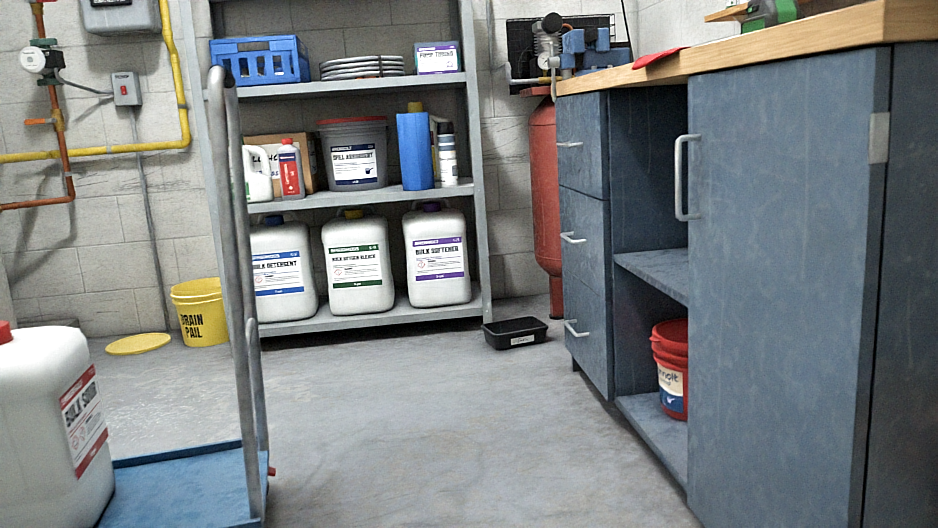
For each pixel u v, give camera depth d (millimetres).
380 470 1620
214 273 2913
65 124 2715
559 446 1676
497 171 2963
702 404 1141
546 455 1636
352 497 1509
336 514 1446
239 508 1280
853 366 733
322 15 2744
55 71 2482
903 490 765
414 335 2638
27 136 2707
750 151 909
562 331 2559
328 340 2651
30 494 1149
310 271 2620
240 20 2711
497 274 3062
